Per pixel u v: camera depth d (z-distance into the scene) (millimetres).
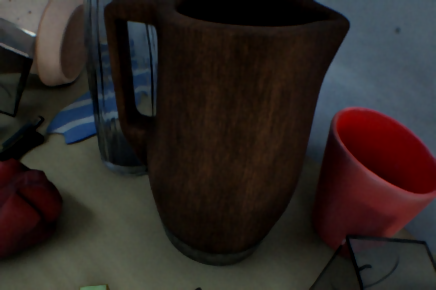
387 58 231
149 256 272
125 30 188
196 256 259
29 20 333
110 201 306
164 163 204
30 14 330
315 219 284
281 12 173
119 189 315
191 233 227
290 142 170
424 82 216
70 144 356
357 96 276
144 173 328
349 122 247
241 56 130
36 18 334
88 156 344
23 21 332
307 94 154
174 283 259
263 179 182
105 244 279
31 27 337
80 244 279
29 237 261
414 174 232
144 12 163
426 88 217
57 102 409
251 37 122
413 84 225
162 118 188
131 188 316
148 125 233
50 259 270
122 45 190
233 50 129
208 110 156
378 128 247
